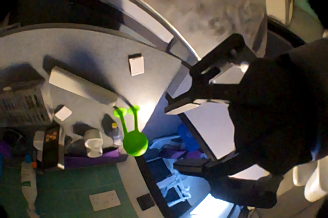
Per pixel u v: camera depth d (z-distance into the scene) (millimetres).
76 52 119
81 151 318
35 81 90
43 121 128
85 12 423
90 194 338
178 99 106
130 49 170
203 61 77
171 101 114
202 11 127
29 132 132
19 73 54
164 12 114
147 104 312
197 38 177
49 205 155
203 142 1207
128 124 339
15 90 51
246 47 52
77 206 253
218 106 1027
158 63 223
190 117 1311
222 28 171
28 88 74
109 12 432
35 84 87
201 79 85
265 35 236
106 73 182
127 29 745
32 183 127
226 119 957
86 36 110
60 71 112
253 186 50
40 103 105
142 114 336
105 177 448
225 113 966
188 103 91
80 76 155
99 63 159
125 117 307
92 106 219
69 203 238
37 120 116
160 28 620
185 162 100
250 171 695
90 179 395
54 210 156
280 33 399
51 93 134
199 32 166
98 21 554
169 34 687
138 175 557
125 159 570
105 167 489
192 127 1335
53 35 71
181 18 131
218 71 85
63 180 300
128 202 404
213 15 138
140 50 180
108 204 342
